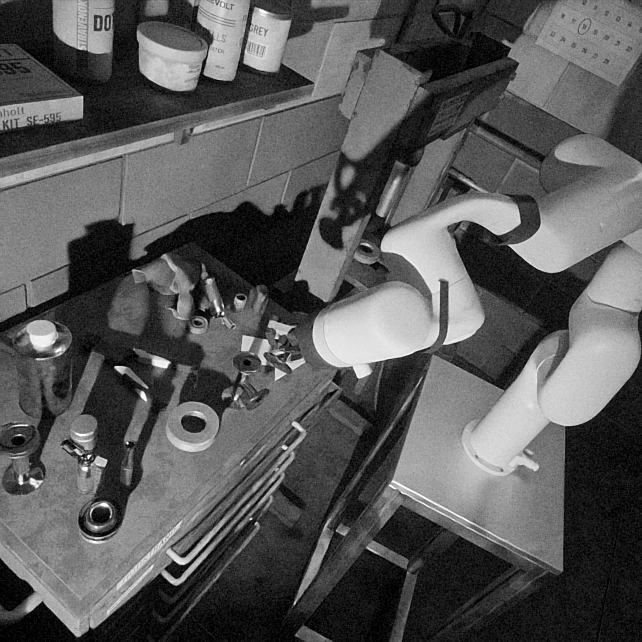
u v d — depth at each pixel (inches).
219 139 46.55
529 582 39.87
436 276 21.68
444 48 45.17
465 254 99.80
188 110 28.63
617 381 31.16
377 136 41.19
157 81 28.79
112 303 41.29
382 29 59.31
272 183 59.16
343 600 68.30
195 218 50.60
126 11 31.76
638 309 31.68
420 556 65.29
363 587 70.28
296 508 73.15
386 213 55.91
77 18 24.95
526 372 38.04
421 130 39.67
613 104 77.36
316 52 51.27
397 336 20.21
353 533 43.67
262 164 54.83
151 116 26.95
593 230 23.12
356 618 67.26
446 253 21.84
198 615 61.95
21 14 26.95
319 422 86.85
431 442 41.99
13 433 27.78
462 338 22.53
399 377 100.01
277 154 56.18
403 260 21.94
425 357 106.32
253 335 43.62
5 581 32.48
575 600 78.83
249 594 65.27
